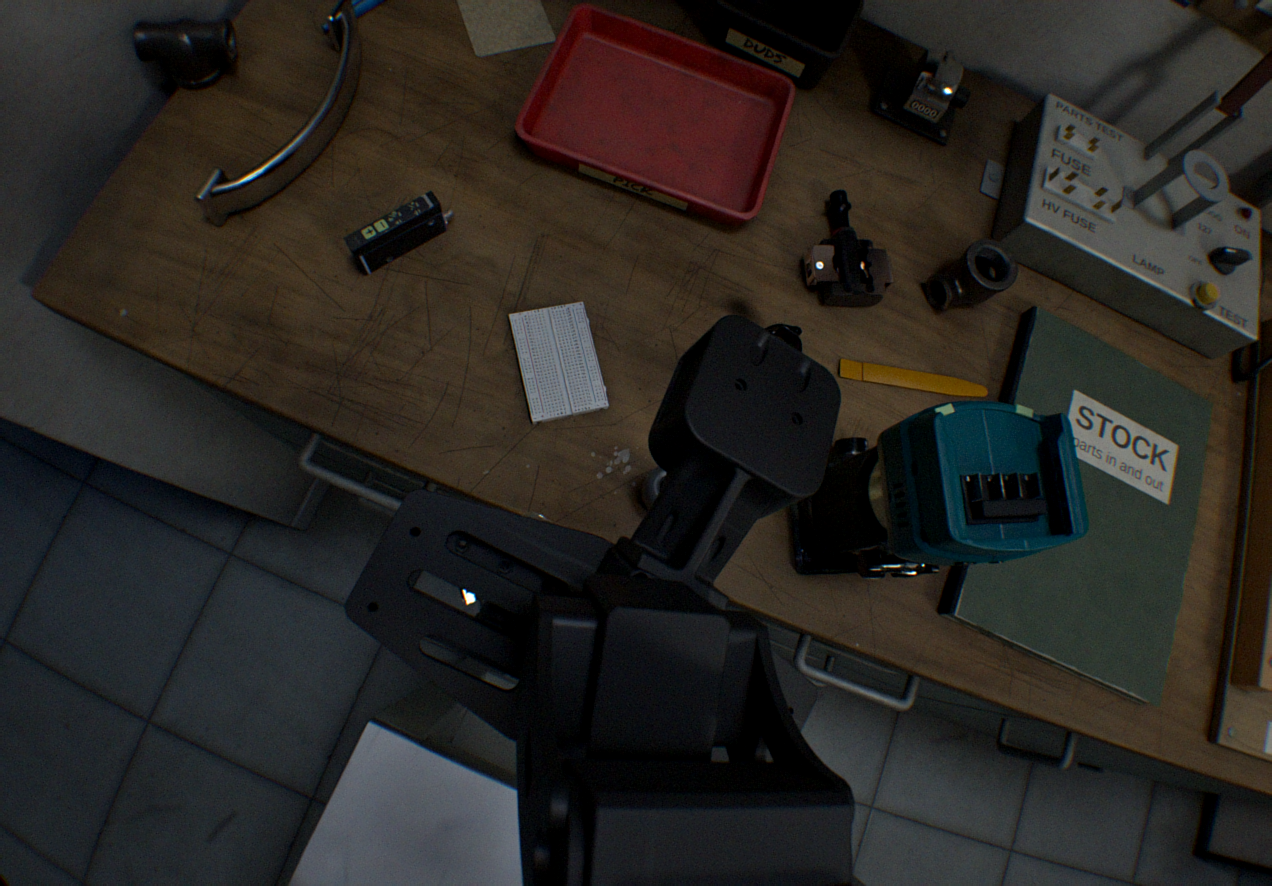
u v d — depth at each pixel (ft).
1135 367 1.953
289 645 3.984
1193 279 1.938
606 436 1.681
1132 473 1.848
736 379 0.673
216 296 1.607
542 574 0.754
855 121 2.096
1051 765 2.346
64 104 1.507
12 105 1.360
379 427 1.592
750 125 2.005
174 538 4.024
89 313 1.537
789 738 0.481
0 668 3.595
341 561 4.176
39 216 1.569
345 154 1.770
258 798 3.711
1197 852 4.518
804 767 0.455
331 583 4.129
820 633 1.638
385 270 1.701
